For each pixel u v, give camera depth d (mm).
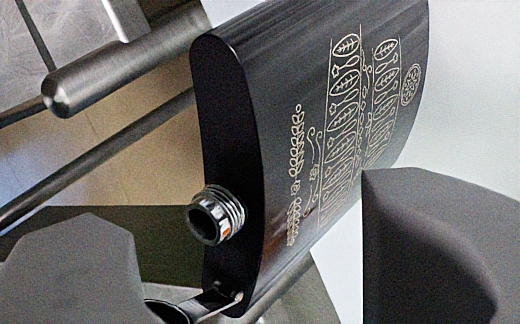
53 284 103
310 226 215
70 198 2261
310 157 193
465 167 255
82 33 358
